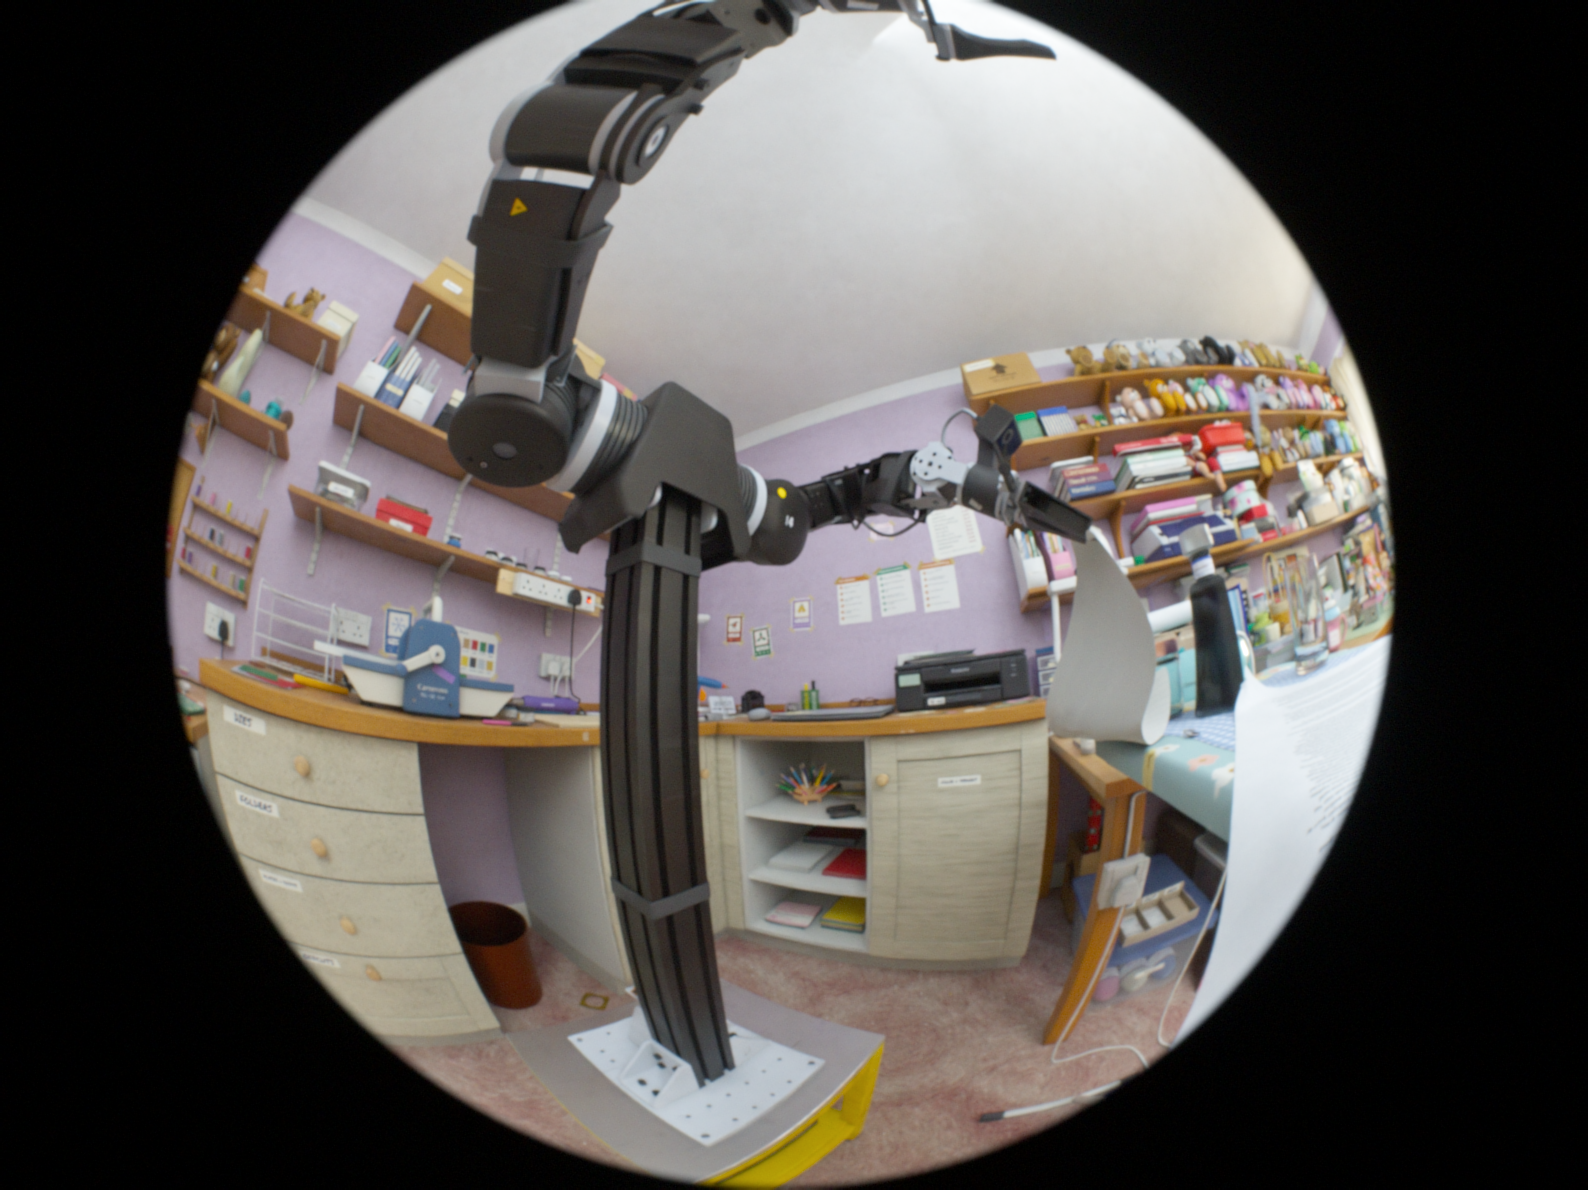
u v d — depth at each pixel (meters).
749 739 1.190
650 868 0.219
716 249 1.068
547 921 0.739
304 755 0.192
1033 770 0.718
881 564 1.665
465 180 0.434
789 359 1.665
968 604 1.440
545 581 1.053
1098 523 1.222
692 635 0.313
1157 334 1.042
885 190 0.810
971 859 0.723
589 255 0.140
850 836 1.236
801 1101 0.102
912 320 1.403
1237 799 0.055
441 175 0.343
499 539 1.146
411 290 0.568
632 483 0.262
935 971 0.654
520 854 0.859
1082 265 0.884
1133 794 0.368
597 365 1.383
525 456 0.234
